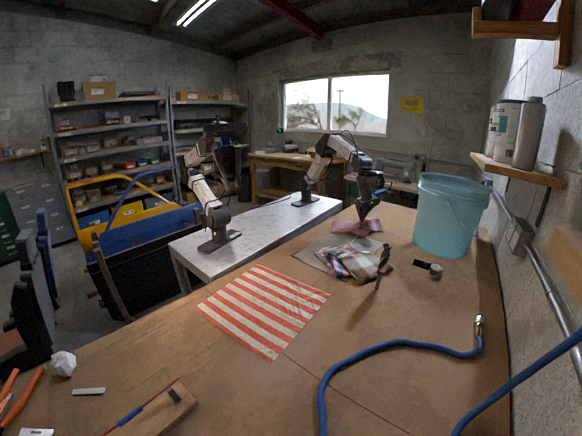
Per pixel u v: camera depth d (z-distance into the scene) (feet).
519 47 2.164
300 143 12.085
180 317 1.655
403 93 7.712
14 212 5.791
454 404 0.899
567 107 1.007
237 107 14.709
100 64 7.753
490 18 1.193
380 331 1.533
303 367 1.289
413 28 6.423
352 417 0.948
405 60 7.149
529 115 1.131
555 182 1.036
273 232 3.146
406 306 1.756
